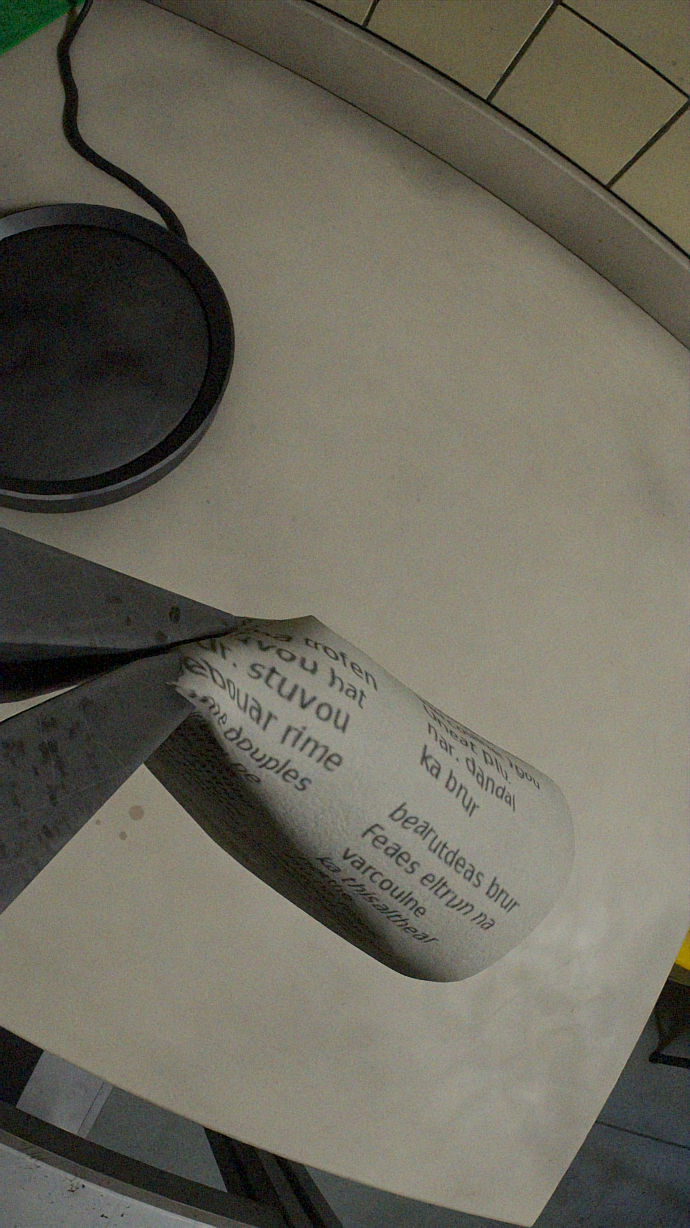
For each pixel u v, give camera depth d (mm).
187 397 380
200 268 390
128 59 429
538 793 90
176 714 60
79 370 365
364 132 472
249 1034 346
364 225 453
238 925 356
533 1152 375
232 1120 334
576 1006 400
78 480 356
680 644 465
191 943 347
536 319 480
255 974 353
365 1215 1163
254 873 143
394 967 96
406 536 419
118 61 426
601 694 440
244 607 386
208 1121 330
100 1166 303
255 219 431
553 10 347
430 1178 355
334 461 415
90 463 359
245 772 69
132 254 385
